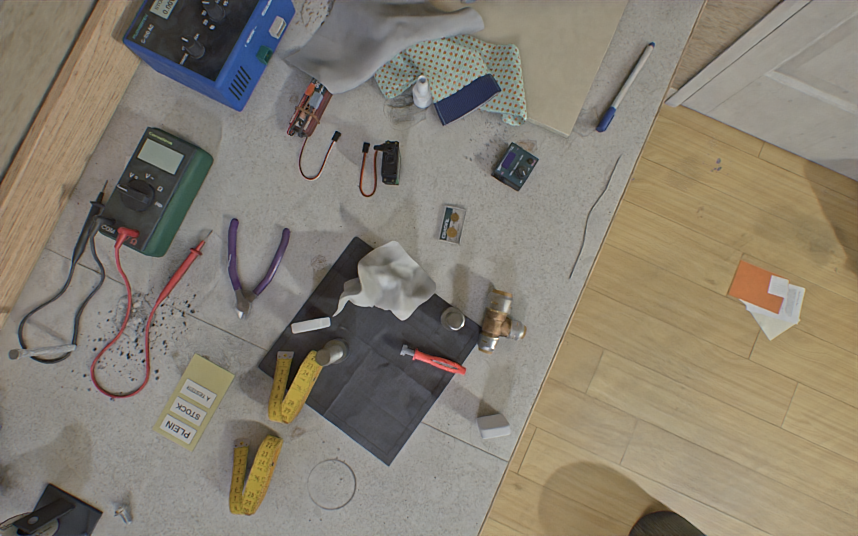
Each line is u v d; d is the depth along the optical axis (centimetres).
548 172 44.8
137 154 41.0
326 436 42.8
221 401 43.0
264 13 40.7
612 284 129.3
